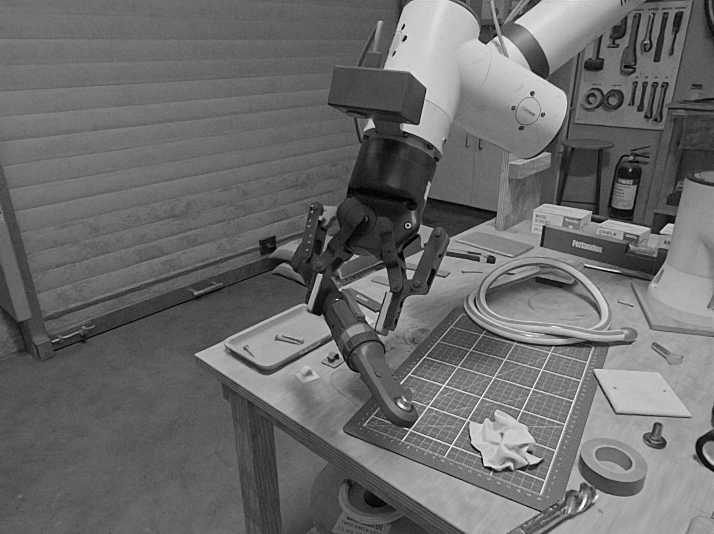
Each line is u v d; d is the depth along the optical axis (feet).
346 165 11.072
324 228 1.700
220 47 8.373
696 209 2.555
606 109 11.582
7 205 6.608
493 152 12.067
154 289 8.471
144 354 7.423
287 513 4.866
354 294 3.048
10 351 7.373
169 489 5.145
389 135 1.566
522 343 2.549
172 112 8.031
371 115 1.420
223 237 9.245
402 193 1.525
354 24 10.358
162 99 7.866
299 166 10.156
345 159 11.054
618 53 11.110
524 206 4.295
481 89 1.637
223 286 9.407
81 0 6.806
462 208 13.345
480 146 12.246
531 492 1.700
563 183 11.394
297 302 8.889
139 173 7.863
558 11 1.975
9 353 7.370
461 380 2.272
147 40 7.523
